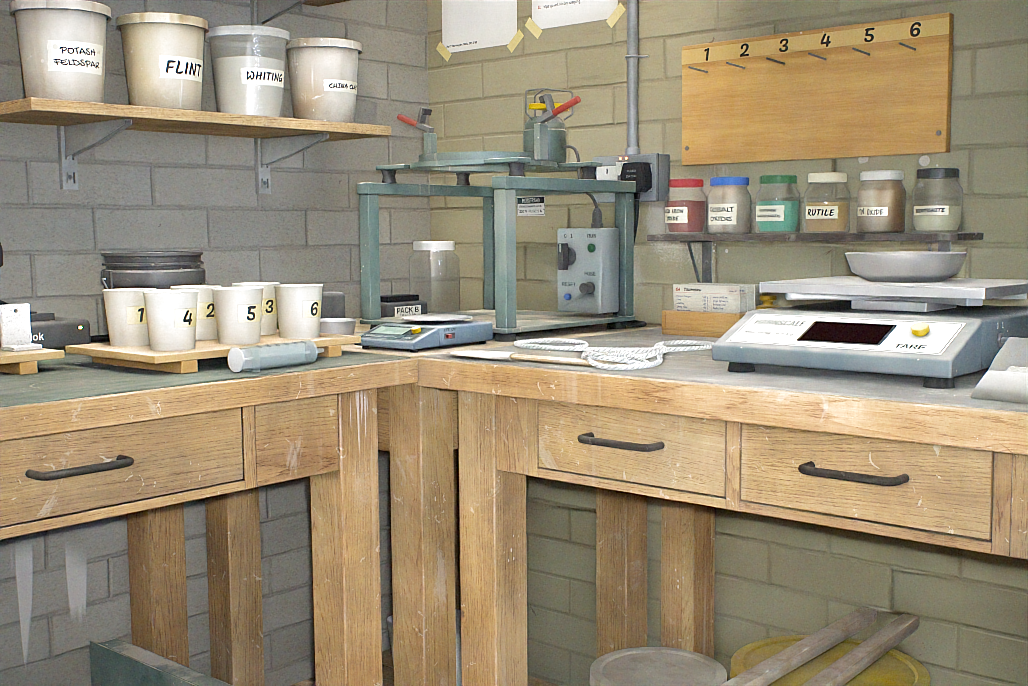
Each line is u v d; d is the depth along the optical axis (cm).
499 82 243.2
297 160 231.2
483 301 250.8
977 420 117.1
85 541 202.0
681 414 140.0
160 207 209.2
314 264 235.8
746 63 203.5
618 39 222.9
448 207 255.4
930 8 184.0
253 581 215.5
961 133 182.4
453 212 254.6
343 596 166.7
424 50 255.1
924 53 183.2
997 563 183.8
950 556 188.6
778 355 141.6
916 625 180.9
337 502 165.9
